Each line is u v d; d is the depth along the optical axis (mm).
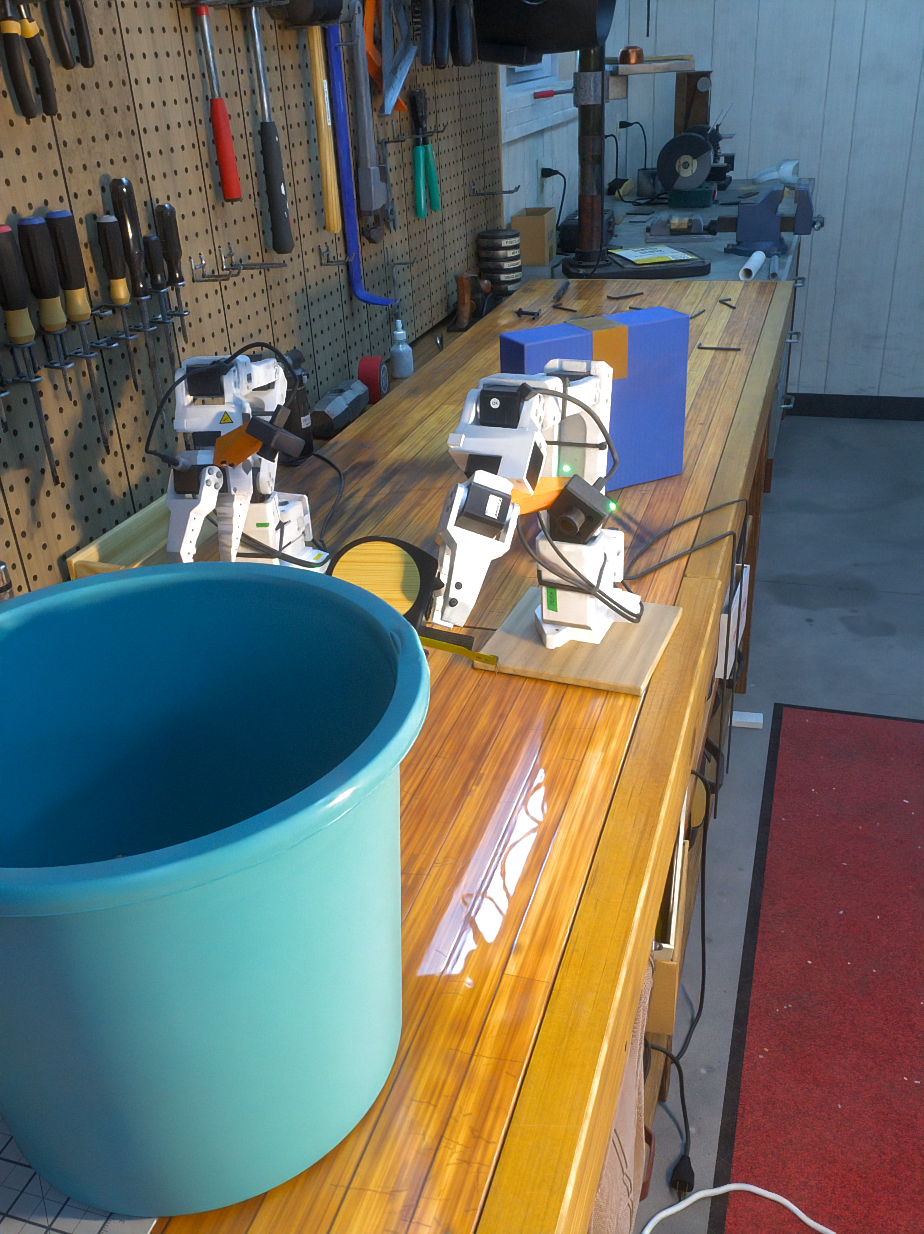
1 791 613
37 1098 494
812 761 2361
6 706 607
